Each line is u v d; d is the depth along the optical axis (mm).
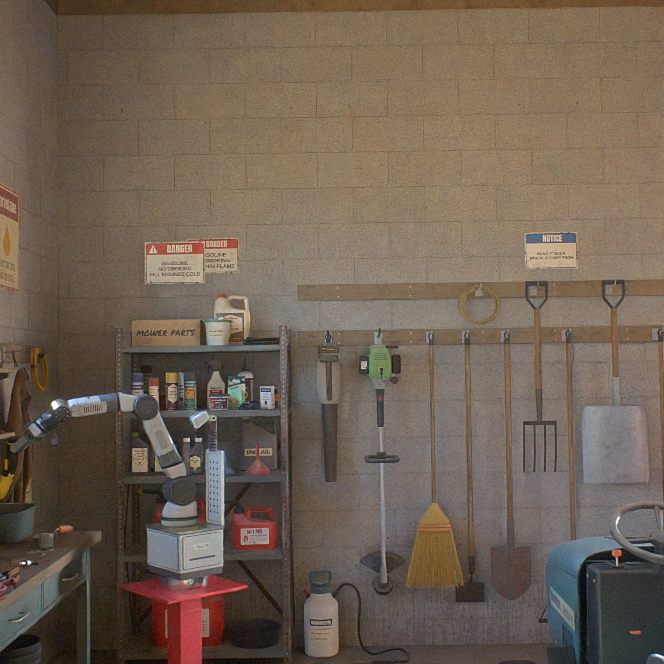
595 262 5246
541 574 5183
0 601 2727
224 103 5286
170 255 5232
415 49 5294
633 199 5258
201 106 5286
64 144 5282
